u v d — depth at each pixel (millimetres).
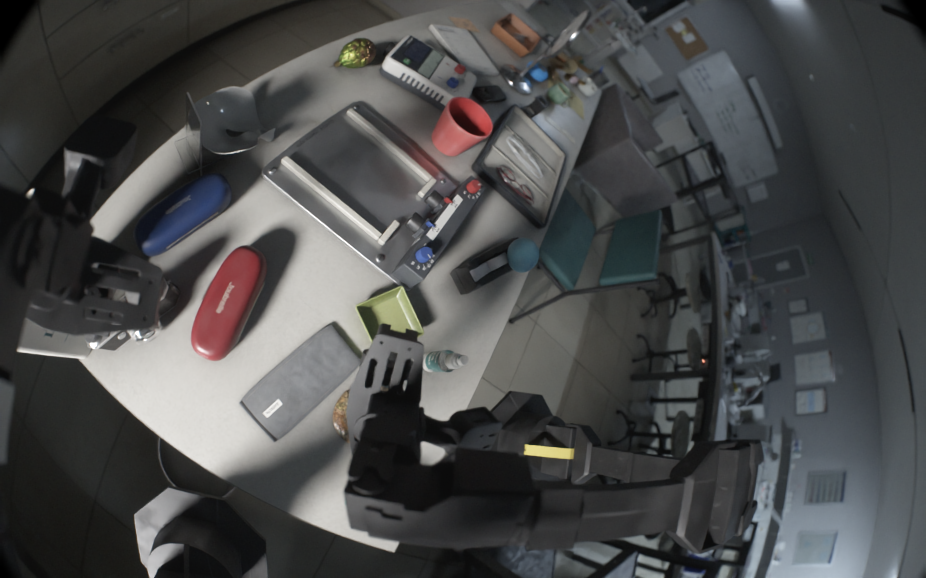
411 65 528
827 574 1106
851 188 2044
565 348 1853
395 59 507
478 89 695
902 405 1030
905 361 1049
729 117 4058
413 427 216
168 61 708
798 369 3446
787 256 4577
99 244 103
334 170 453
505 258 557
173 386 281
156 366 271
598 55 2883
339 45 497
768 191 4646
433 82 553
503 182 681
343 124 473
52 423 362
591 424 1895
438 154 595
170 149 300
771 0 1330
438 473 184
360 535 380
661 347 2751
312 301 416
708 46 3214
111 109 569
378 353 252
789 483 2600
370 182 488
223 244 350
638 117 1795
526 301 1725
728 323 2026
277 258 394
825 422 2566
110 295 126
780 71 2649
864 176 1502
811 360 3280
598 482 1862
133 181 263
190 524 229
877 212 1433
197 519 248
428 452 474
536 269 1823
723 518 169
